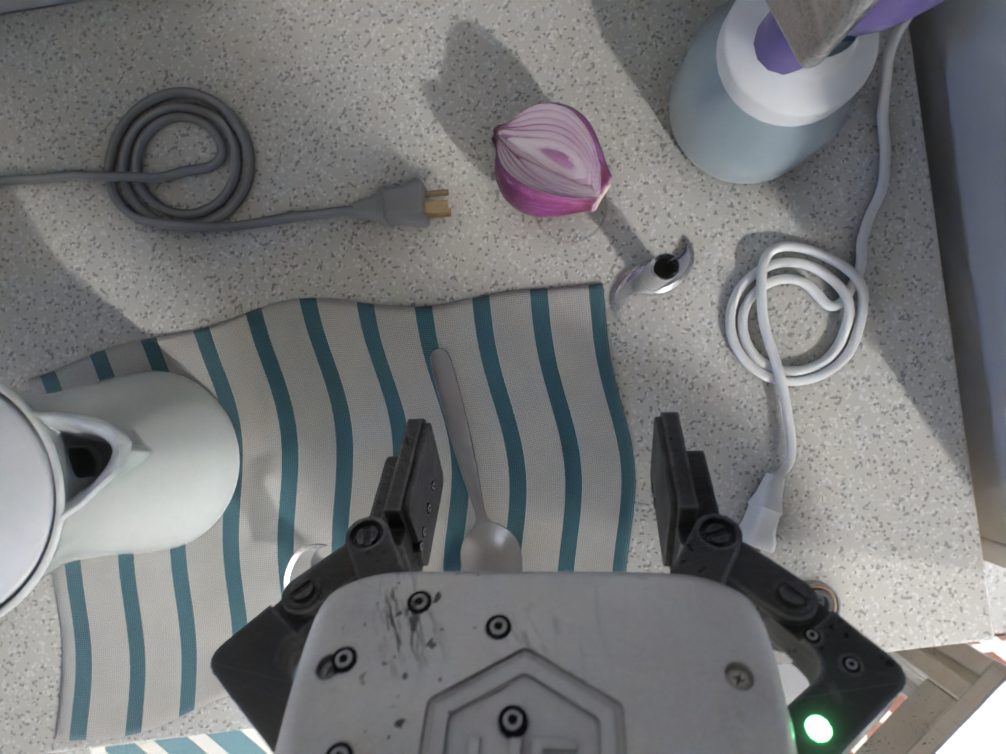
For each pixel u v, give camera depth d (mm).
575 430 438
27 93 453
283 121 446
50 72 452
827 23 193
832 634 145
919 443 432
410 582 142
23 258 453
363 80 444
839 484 433
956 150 439
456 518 442
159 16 449
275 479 446
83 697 450
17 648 453
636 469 438
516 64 441
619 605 132
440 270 443
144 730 448
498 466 440
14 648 453
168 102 449
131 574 449
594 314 437
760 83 344
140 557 449
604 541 437
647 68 438
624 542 437
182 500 394
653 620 129
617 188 438
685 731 112
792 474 434
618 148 438
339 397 444
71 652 450
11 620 453
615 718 115
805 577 434
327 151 445
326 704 124
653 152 437
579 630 128
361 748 116
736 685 120
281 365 445
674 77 437
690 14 437
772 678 120
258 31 447
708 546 157
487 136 441
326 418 445
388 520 177
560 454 439
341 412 444
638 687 119
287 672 160
